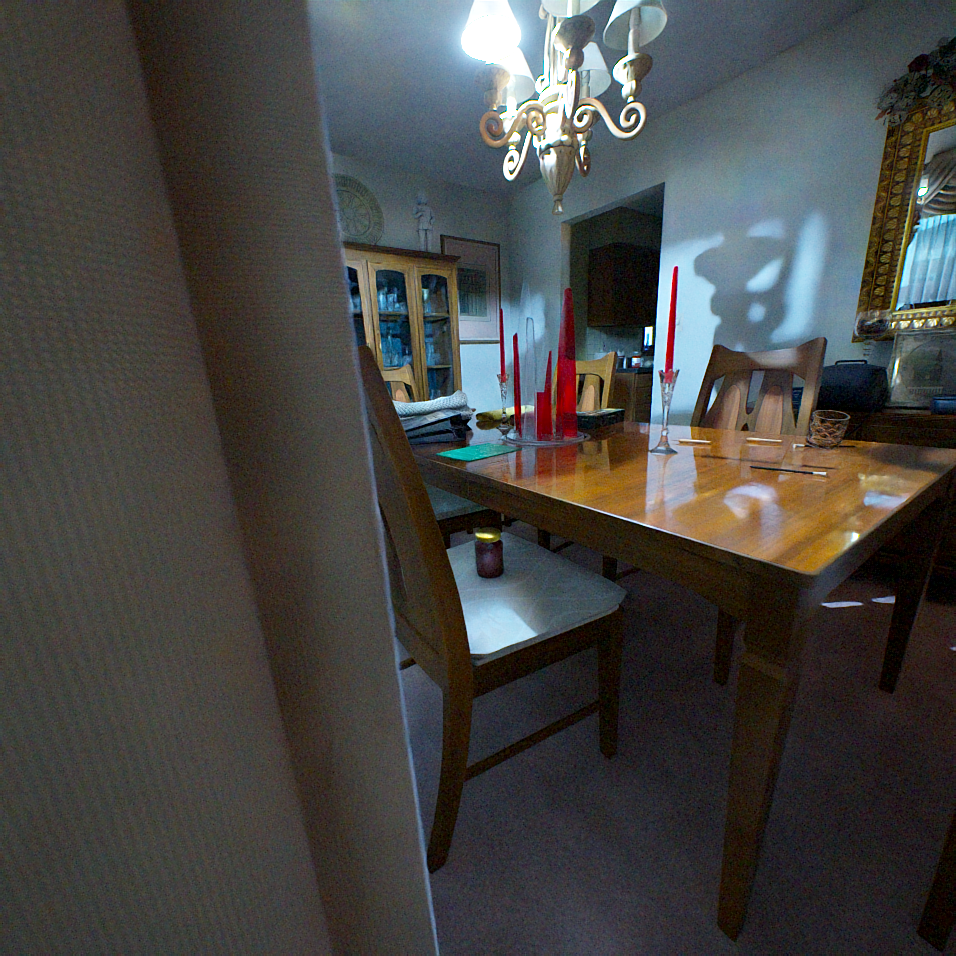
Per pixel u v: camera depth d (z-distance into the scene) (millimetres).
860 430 1778
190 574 85
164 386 79
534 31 1888
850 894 803
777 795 989
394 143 2756
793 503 769
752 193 2301
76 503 71
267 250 130
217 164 121
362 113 2421
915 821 921
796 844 889
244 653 98
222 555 92
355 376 153
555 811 979
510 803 1002
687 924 772
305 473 148
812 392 1390
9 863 74
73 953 82
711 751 1108
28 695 71
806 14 1871
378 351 2848
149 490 78
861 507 733
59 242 66
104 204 70
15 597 68
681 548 657
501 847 911
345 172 2900
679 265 2674
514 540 1317
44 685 72
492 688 859
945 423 1595
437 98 2321
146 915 88
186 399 84
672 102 2466
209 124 119
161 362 78
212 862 95
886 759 1062
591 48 1503
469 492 1184
